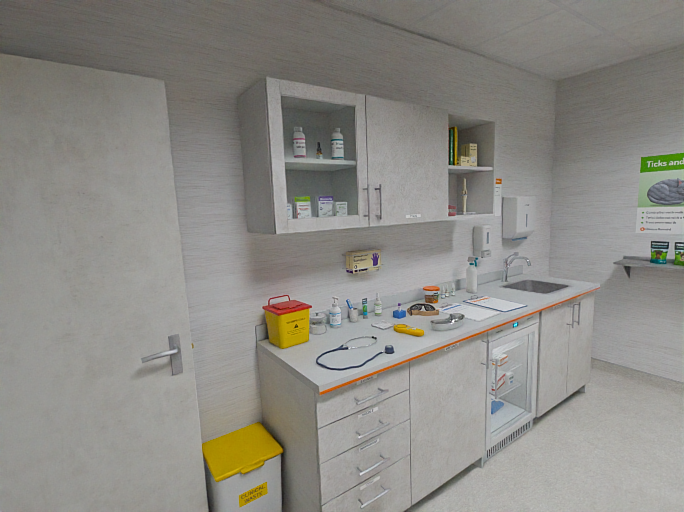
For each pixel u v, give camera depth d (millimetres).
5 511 1157
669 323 2834
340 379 1404
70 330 1217
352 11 1972
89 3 1343
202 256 1659
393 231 2319
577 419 2573
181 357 1435
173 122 1539
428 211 2021
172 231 1379
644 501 1863
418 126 1917
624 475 2042
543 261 3462
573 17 2141
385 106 1777
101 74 1205
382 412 1595
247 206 1731
